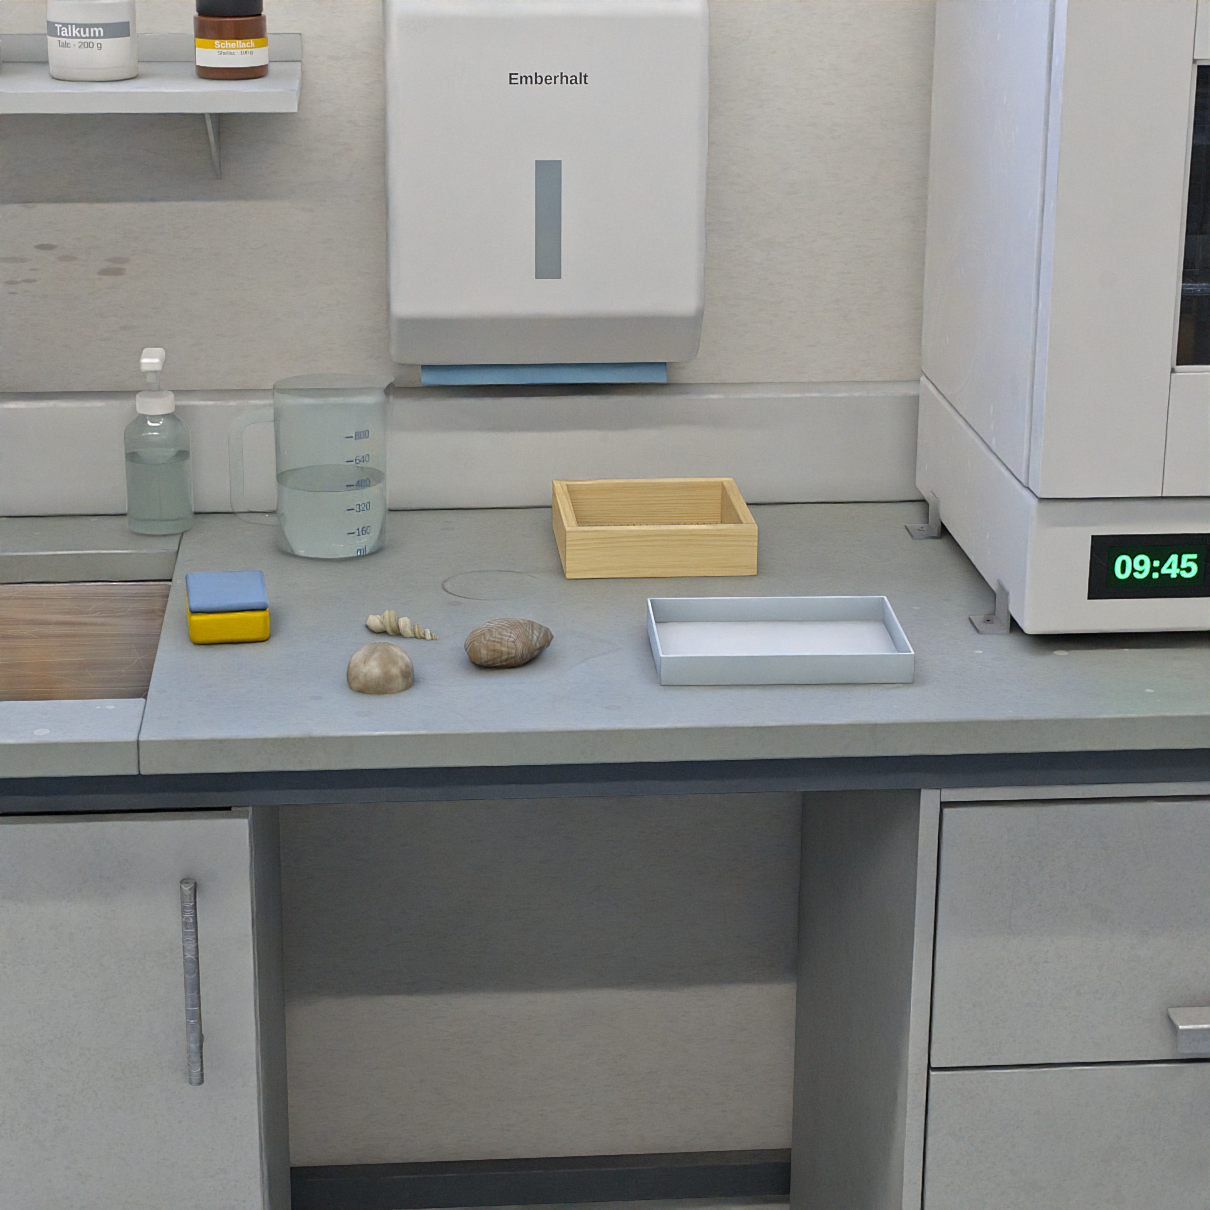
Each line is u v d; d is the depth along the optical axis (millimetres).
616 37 2412
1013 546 2234
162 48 2498
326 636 2241
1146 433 2151
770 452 2618
